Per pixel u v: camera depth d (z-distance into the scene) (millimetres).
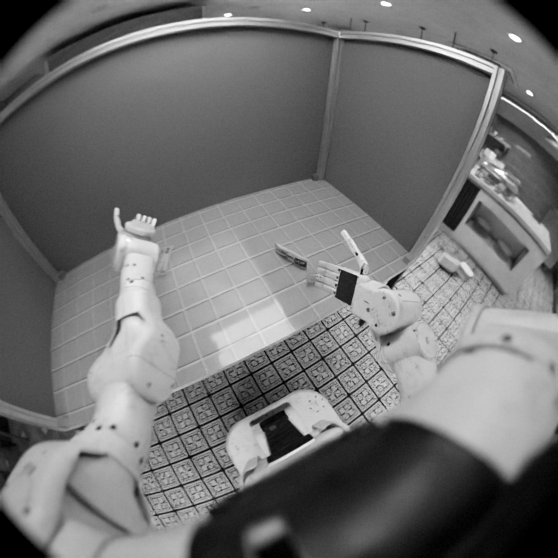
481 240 1806
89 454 110
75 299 725
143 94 500
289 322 732
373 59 553
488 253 1774
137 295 333
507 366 65
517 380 55
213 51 489
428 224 753
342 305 779
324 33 526
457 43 912
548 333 76
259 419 974
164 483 841
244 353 664
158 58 412
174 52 423
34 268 588
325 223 1033
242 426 820
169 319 714
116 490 101
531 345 63
